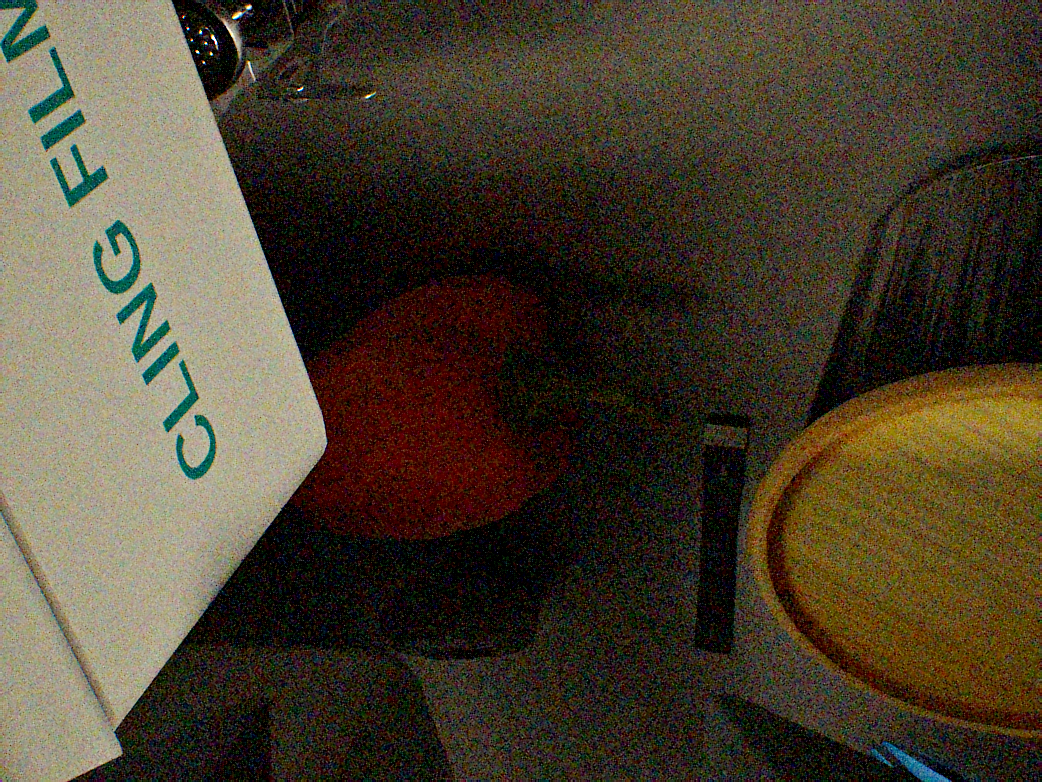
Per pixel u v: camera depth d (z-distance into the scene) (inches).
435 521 18.45
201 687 15.79
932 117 17.23
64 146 10.94
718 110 17.78
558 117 18.30
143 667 11.70
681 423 20.40
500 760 25.03
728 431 20.09
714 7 17.10
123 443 11.51
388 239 19.84
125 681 11.49
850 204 18.06
